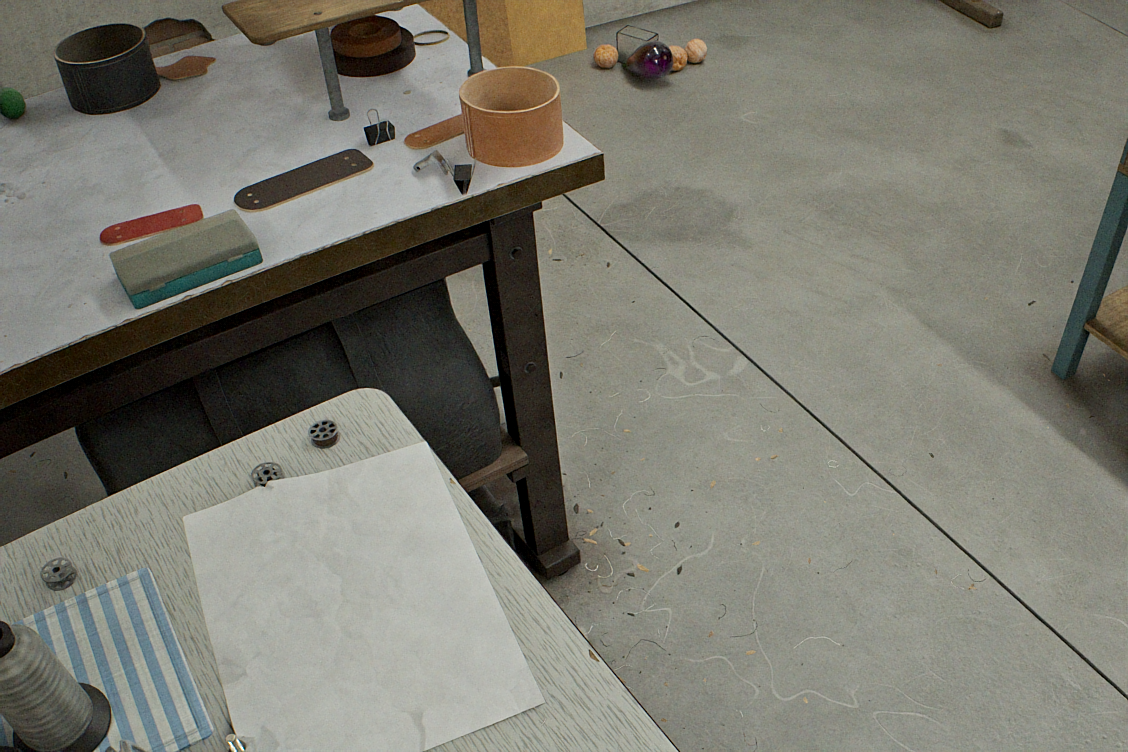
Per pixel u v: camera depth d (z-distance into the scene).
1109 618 1.864
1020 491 2.038
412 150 1.223
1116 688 1.778
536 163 1.228
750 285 2.354
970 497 2.013
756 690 1.691
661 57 2.807
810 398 2.139
